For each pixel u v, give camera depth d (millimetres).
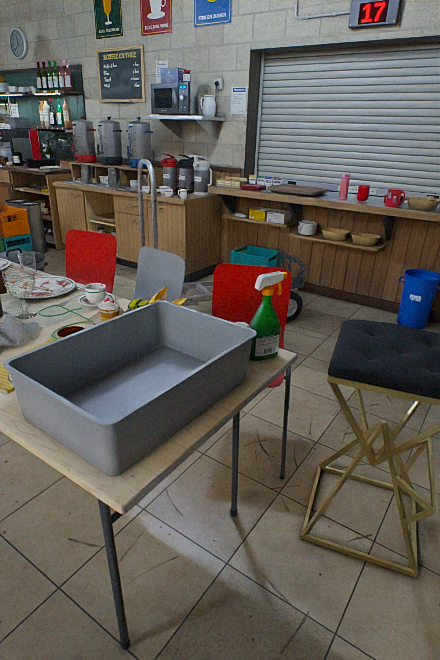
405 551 1555
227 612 1340
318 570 1478
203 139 4139
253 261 3902
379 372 1230
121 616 1172
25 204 4682
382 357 1315
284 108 3819
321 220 3734
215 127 3988
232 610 1346
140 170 2870
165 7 3887
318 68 3542
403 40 3043
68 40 4678
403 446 1418
